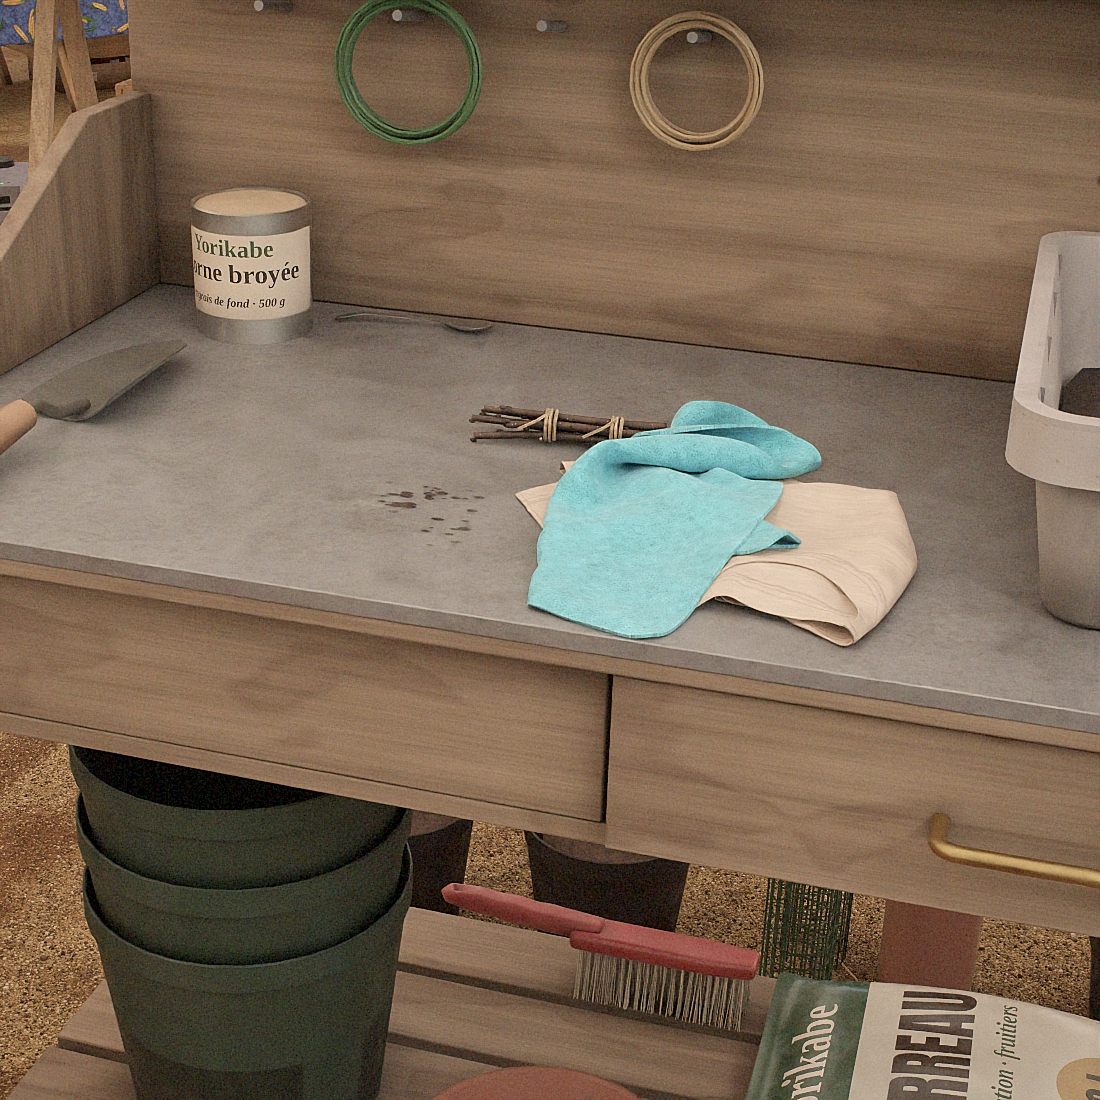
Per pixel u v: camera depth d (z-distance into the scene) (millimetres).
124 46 6334
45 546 1074
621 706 1015
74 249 1408
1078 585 997
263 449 1220
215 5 1444
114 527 1101
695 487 1105
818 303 1403
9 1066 1842
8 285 1325
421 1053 1539
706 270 1418
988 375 1388
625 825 1045
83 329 1438
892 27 1308
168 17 1459
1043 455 951
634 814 1040
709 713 1001
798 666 966
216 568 1054
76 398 1285
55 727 1158
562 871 1932
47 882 2130
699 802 1025
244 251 1383
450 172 1444
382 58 1423
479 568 1064
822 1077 1434
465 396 1323
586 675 1034
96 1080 1496
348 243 1493
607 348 1430
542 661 1010
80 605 1115
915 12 1300
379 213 1475
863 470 1217
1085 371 1273
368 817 1316
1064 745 942
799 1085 1438
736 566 1042
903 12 1302
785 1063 1482
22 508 1123
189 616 1095
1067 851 973
